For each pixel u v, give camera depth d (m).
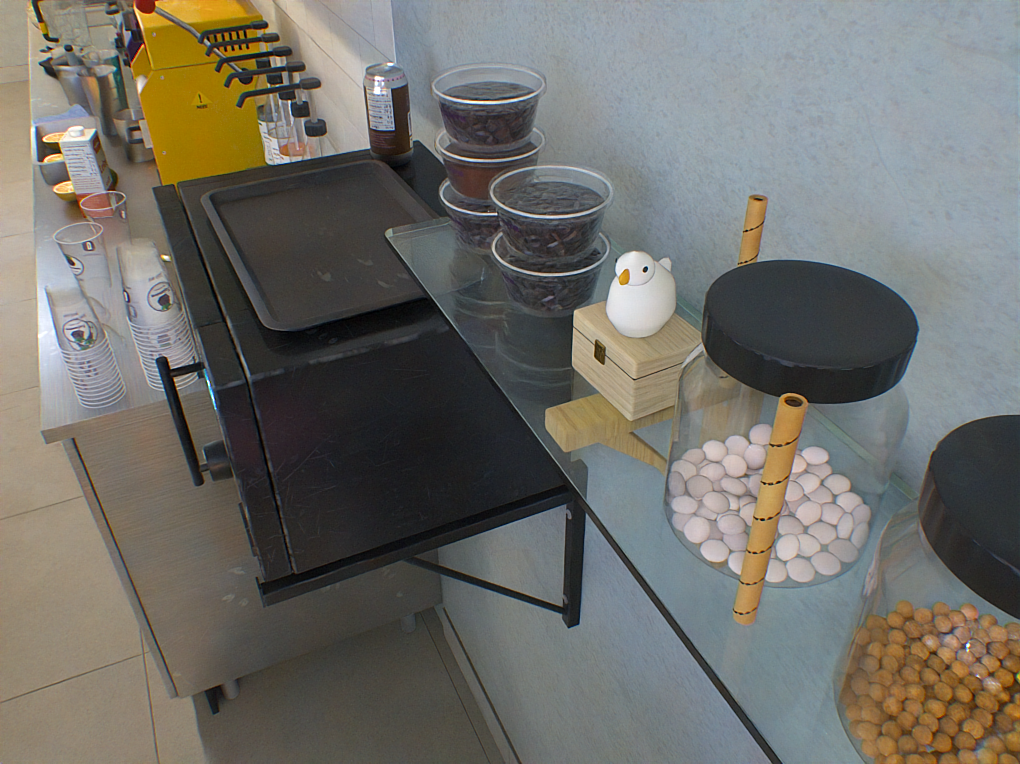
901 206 0.510
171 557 1.668
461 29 1.059
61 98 2.754
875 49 0.498
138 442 1.501
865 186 0.532
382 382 0.845
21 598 2.269
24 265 3.733
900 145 0.500
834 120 0.541
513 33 0.929
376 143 1.144
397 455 0.905
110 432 1.468
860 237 0.546
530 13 0.881
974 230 0.469
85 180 1.994
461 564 1.815
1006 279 0.459
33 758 1.909
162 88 1.896
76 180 1.992
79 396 1.455
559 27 0.833
